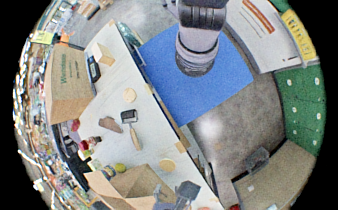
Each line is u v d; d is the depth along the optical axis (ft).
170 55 1.601
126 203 1.109
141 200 0.616
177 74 1.621
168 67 1.635
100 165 1.668
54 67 0.599
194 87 1.593
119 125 1.367
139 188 0.928
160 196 1.079
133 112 1.214
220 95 1.521
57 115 0.804
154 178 1.278
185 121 1.689
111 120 1.383
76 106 1.104
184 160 1.267
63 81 0.769
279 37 0.879
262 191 1.699
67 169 3.000
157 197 0.476
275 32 0.910
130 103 1.319
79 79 1.089
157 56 1.646
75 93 0.956
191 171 1.270
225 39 1.356
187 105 1.651
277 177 1.561
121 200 1.088
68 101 0.845
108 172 1.375
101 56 1.005
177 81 1.635
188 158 1.252
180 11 0.395
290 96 1.888
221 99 1.526
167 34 1.555
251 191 2.215
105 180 0.694
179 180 1.332
